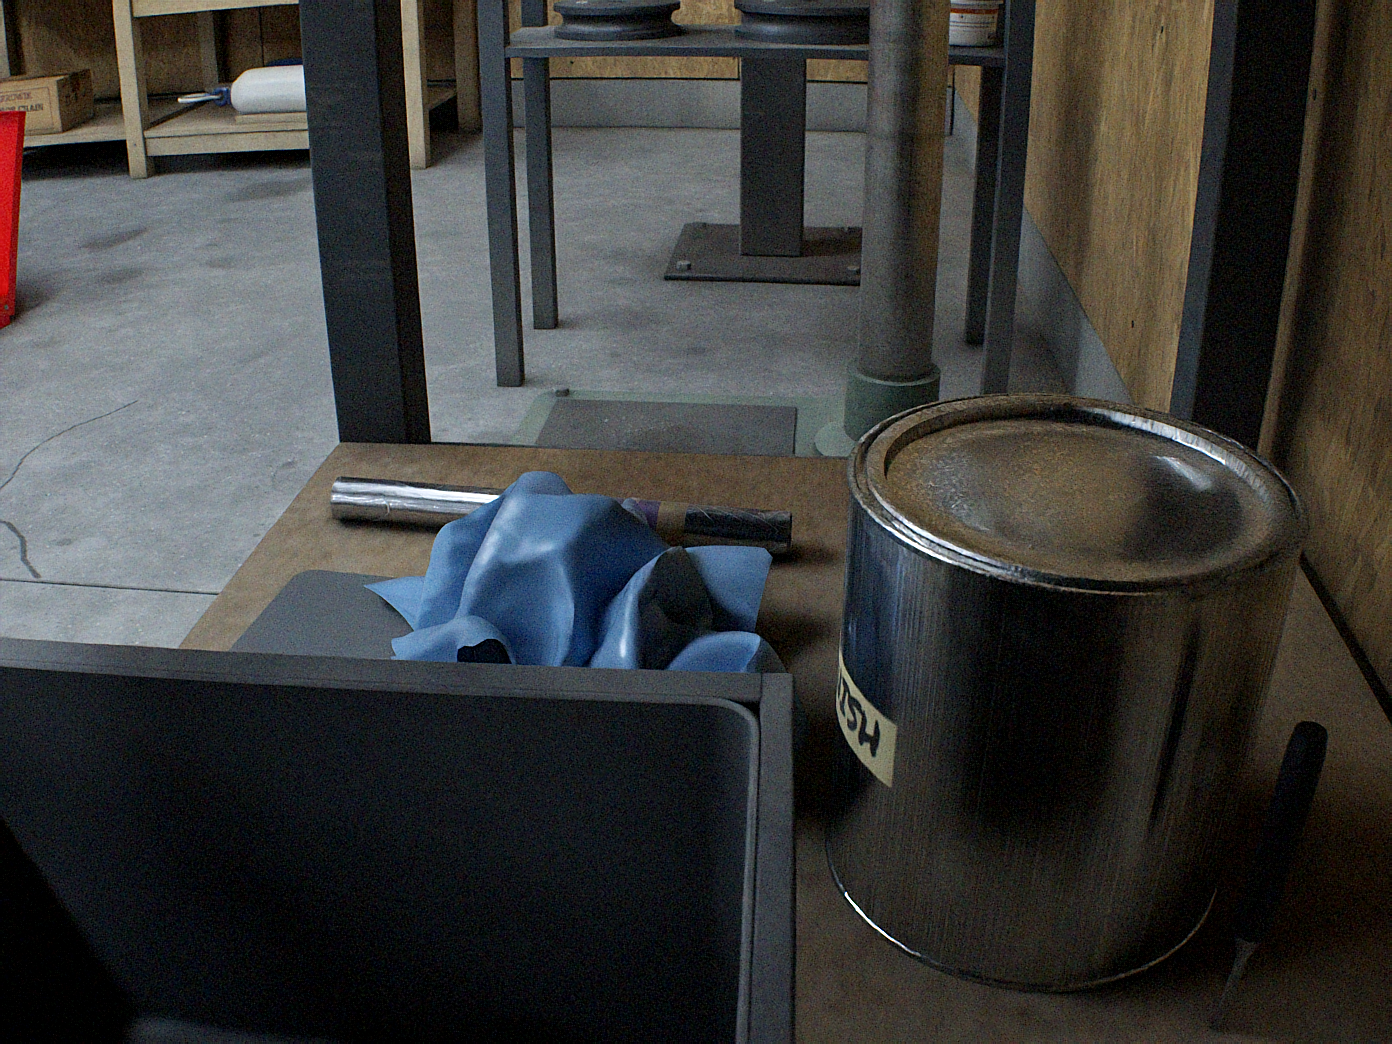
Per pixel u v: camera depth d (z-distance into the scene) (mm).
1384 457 659
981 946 436
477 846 363
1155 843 412
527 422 1403
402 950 384
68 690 349
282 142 2823
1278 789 369
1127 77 1277
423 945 382
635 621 519
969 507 424
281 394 1623
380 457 839
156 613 1148
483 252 2191
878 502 420
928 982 444
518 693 339
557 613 548
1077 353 1564
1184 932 449
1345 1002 422
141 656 352
